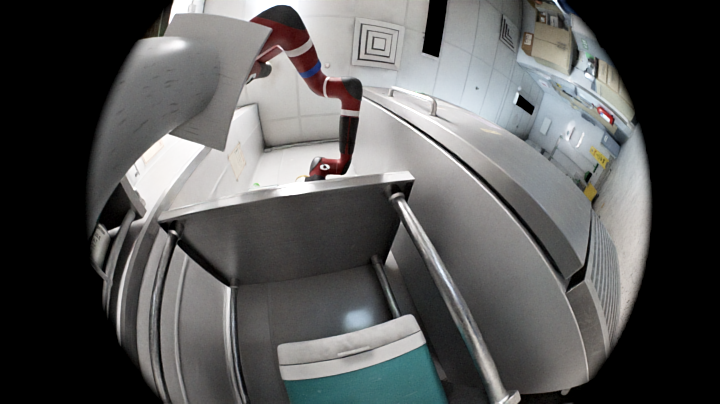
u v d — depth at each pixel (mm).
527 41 983
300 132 1870
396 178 477
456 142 373
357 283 822
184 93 85
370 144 986
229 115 201
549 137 2548
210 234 410
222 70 142
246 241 491
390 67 1574
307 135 1935
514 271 249
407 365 251
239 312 594
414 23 1182
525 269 223
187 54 56
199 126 182
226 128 213
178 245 342
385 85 1753
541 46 796
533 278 202
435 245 526
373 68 1561
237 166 1044
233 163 976
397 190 497
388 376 231
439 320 521
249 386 332
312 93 1587
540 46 814
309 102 1652
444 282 309
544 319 154
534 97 2265
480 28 1186
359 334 299
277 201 427
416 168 571
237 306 613
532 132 3042
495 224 298
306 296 737
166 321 178
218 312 506
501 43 1344
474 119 664
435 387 208
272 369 439
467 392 201
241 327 542
